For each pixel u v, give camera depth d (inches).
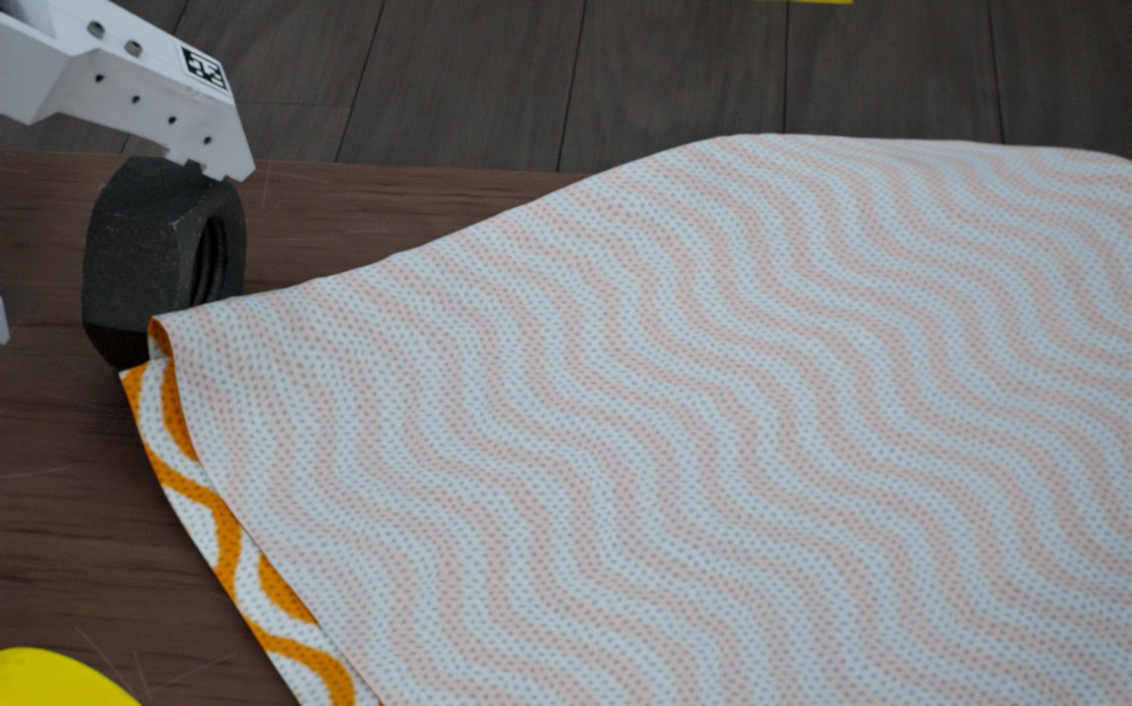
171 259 20.61
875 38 84.22
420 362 21.15
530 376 20.97
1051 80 81.48
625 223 22.56
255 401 20.59
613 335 21.40
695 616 18.47
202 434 20.28
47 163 24.48
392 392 20.87
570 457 20.07
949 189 22.90
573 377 20.93
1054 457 19.75
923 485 19.57
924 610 18.40
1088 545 18.86
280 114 82.08
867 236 22.38
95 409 21.23
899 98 80.99
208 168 20.53
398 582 18.97
